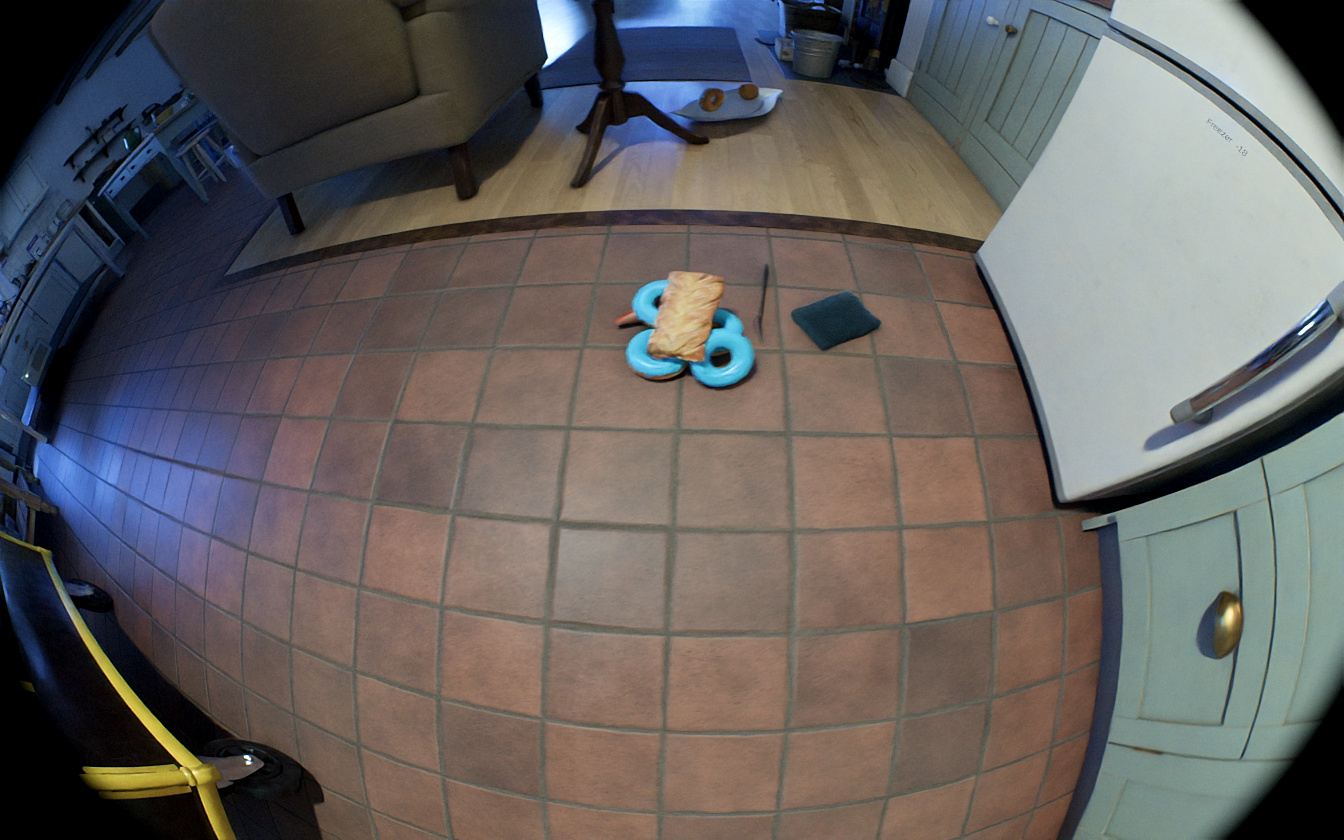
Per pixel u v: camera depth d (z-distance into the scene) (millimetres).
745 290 763
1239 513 217
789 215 860
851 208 883
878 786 390
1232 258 187
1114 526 499
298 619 494
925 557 549
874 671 479
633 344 674
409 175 1034
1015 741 392
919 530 567
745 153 992
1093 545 530
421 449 635
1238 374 186
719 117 1031
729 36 1693
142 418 676
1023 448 617
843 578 542
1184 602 275
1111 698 362
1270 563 144
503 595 537
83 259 1062
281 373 714
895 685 467
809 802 387
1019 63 611
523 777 409
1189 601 266
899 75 1242
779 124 1086
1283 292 122
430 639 502
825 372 685
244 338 772
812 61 1254
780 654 499
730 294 759
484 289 782
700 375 646
